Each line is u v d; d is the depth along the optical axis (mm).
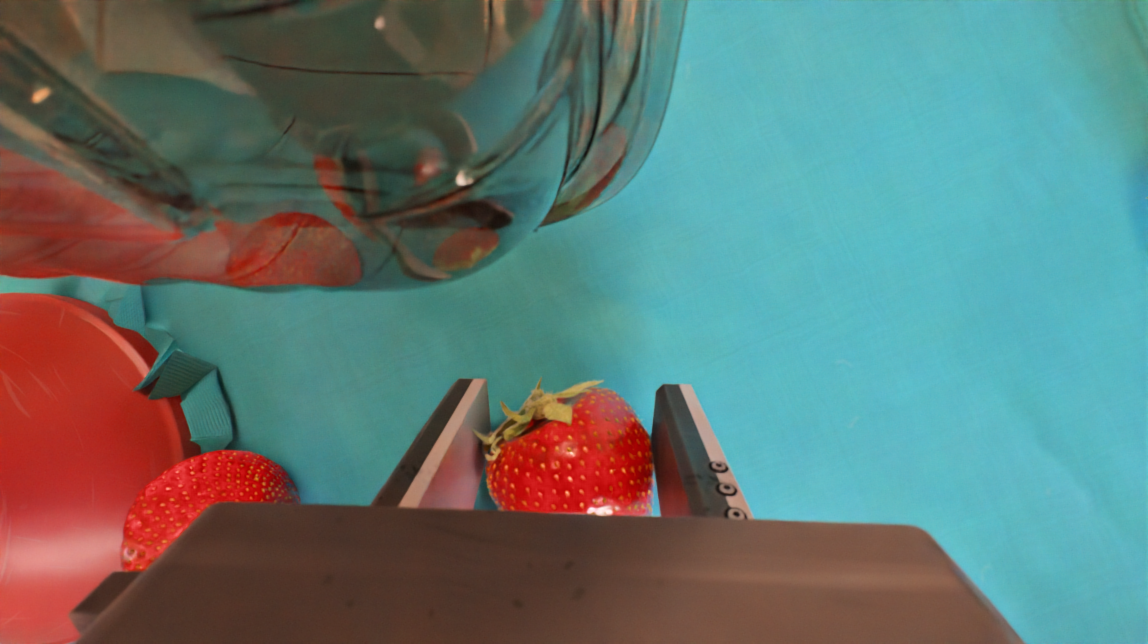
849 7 133
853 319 135
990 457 133
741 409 138
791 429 137
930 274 133
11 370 128
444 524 57
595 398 113
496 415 144
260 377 150
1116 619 131
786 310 136
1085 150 129
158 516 115
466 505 105
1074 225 130
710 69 136
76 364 136
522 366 143
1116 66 128
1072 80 129
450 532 56
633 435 109
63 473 126
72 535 128
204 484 119
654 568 52
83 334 142
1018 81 130
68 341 139
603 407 109
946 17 131
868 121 133
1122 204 129
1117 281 129
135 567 113
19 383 127
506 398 144
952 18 131
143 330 152
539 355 142
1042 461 132
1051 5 129
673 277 139
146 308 151
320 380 148
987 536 133
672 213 138
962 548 134
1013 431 132
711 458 88
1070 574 132
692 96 137
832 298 135
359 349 147
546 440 103
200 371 146
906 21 132
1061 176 130
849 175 134
